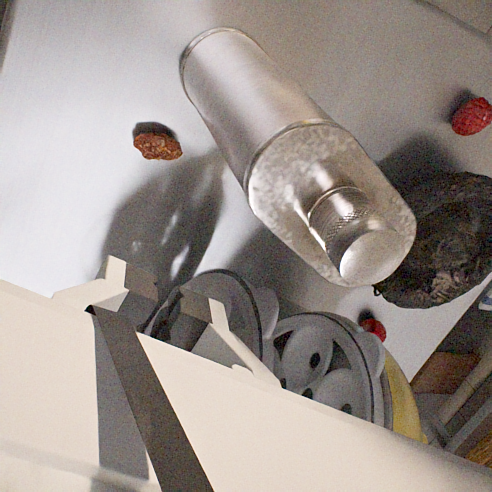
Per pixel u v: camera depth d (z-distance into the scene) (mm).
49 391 85
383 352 325
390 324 477
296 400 121
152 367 95
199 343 151
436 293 409
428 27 326
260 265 396
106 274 144
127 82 295
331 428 118
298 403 120
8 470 73
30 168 307
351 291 439
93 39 277
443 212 378
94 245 347
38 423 78
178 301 154
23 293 102
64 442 78
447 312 490
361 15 310
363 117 349
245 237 377
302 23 303
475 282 409
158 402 84
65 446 78
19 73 277
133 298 144
